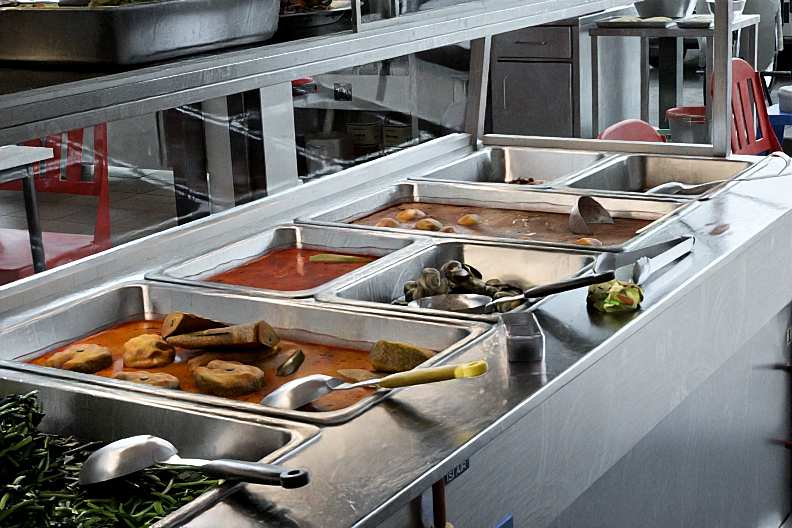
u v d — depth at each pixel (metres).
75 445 1.353
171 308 1.740
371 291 1.752
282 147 4.096
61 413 1.394
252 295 1.683
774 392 2.353
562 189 2.200
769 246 2.135
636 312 1.550
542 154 2.546
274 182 4.077
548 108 5.471
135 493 1.234
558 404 1.499
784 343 2.379
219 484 1.136
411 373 1.311
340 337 1.612
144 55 1.221
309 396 1.362
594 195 2.146
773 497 2.410
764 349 2.277
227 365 1.513
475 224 2.135
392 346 1.489
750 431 2.251
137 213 6.283
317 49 1.321
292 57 1.288
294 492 1.119
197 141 4.009
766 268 2.132
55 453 1.308
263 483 1.102
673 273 1.700
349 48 1.368
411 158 2.467
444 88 6.012
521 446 1.428
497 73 5.550
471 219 2.137
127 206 6.444
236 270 1.935
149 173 7.236
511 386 1.336
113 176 7.203
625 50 5.763
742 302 2.041
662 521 1.922
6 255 3.743
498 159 2.585
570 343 1.455
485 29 1.608
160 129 6.551
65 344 1.667
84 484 1.226
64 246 3.807
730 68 2.384
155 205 6.436
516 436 1.416
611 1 1.916
